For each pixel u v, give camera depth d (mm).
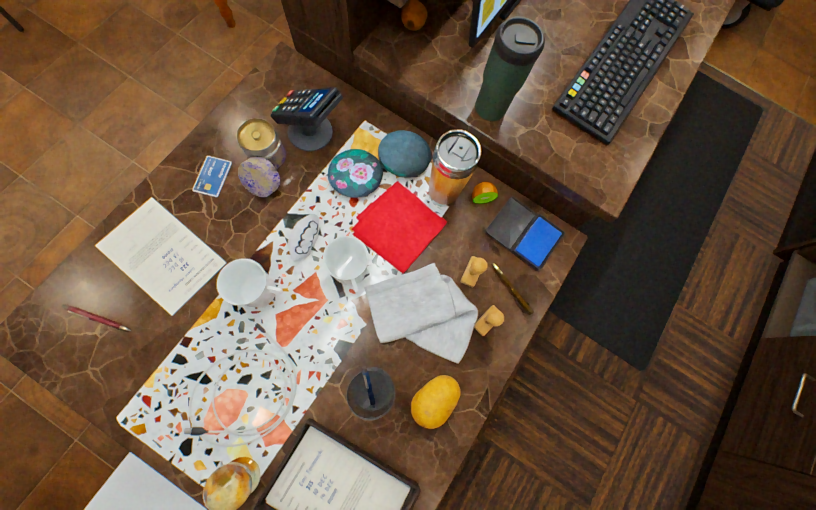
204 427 651
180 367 671
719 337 1622
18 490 1270
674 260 1688
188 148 776
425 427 634
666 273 1669
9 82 1631
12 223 1485
